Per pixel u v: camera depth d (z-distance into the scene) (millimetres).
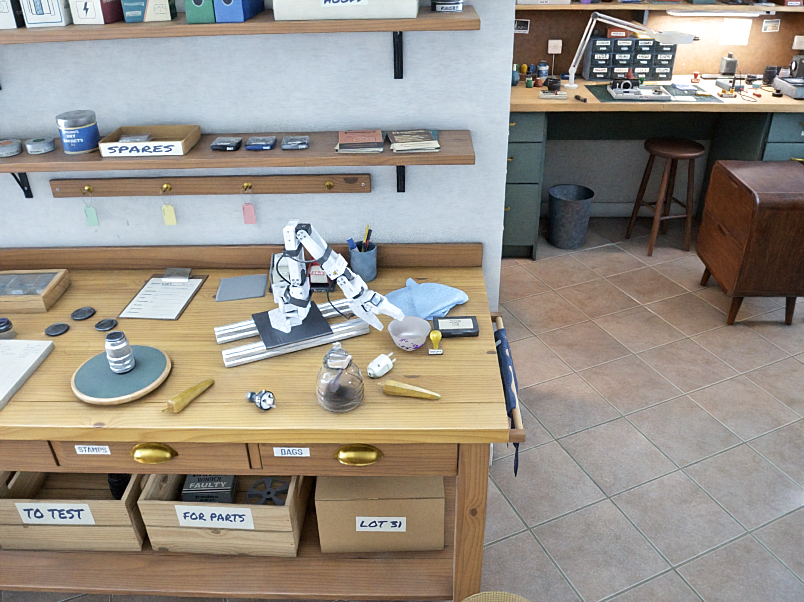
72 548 1795
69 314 1708
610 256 3645
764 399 2567
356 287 1494
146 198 1828
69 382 1457
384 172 1779
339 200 1822
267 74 1654
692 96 3230
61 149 1647
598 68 3510
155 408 1377
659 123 3769
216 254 1888
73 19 1452
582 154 3923
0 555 1783
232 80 1663
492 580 1899
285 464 1423
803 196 2676
